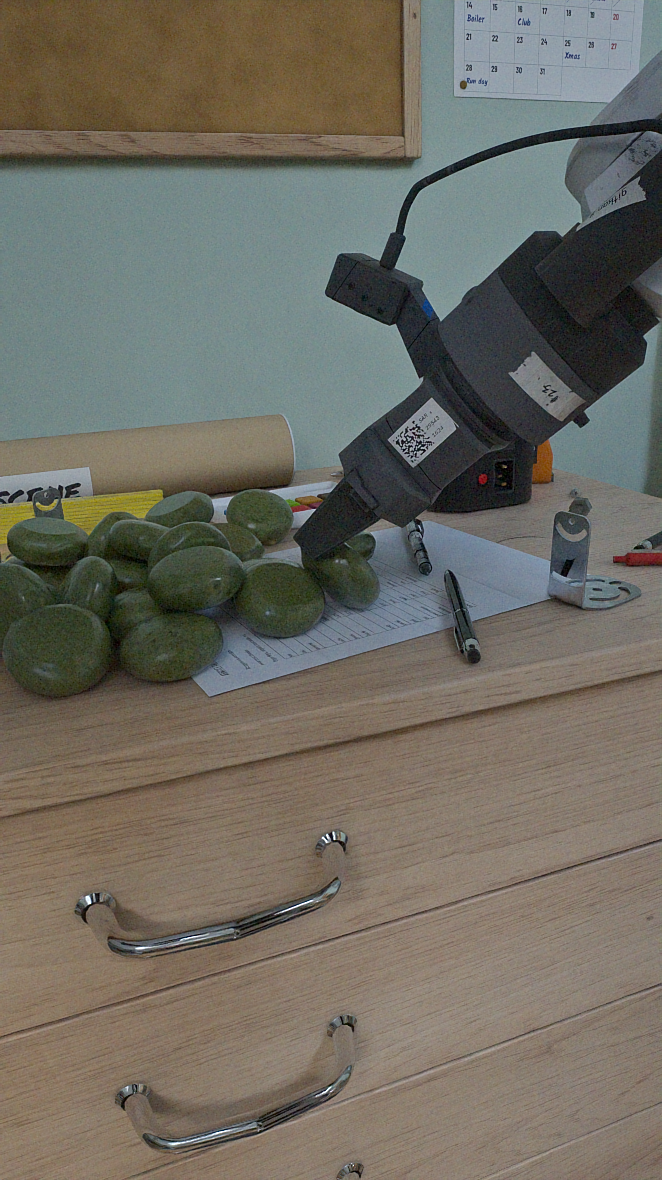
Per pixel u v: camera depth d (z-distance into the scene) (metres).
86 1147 0.437
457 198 0.932
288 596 0.459
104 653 0.413
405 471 0.411
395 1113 0.516
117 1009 0.413
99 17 0.749
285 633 0.455
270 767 0.395
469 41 0.877
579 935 0.518
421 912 0.467
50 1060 0.409
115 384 0.873
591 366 0.370
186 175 0.829
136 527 0.514
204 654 0.412
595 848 0.495
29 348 0.833
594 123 0.348
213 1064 0.448
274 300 0.901
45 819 0.364
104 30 0.753
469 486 0.712
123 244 0.831
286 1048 0.463
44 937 0.384
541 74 0.915
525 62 0.905
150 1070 0.434
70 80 0.758
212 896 0.409
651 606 0.485
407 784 0.428
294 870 0.421
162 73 0.781
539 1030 0.539
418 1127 0.528
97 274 0.832
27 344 0.831
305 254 0.895
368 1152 0.520
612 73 0.942
